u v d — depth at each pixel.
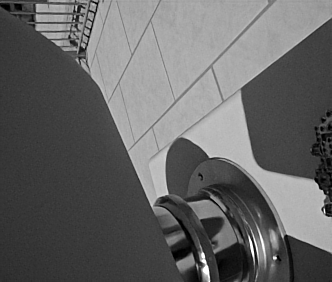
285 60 0.147
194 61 1.144
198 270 0.161
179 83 1.268
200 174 0.228
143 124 1.689
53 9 3.533
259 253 0.175
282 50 0.783
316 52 0.131
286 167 0.156
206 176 0.219
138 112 1.726
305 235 0.153
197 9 1.075
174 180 0.273
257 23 0.843
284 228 0.164
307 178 0.146
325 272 0.146
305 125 0.142
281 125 0.155
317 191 0.142
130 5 1.580
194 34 1.116
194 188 0.237
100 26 2.087
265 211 0.171
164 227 0.168
